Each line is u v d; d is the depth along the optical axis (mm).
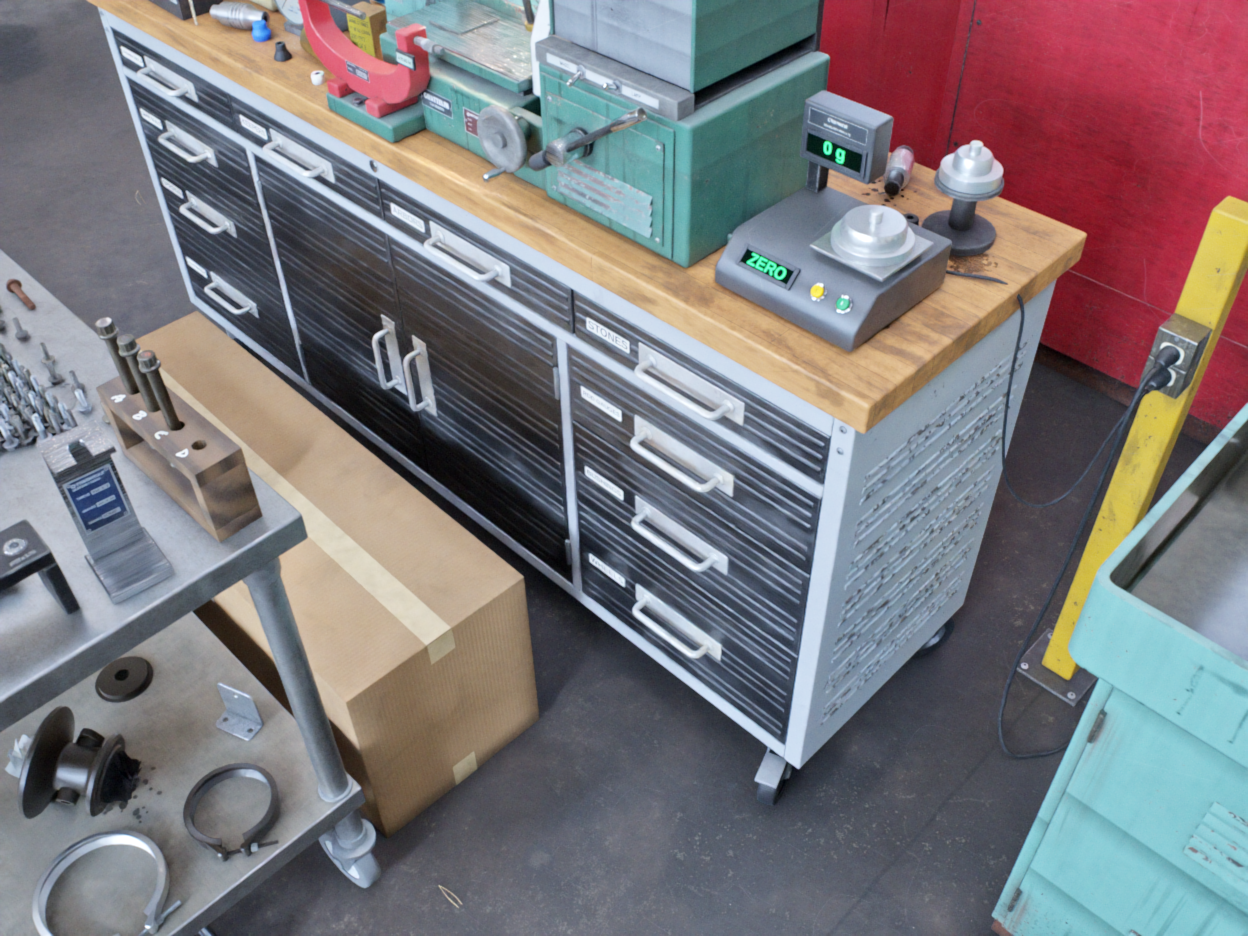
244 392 2241
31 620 1218
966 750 2103
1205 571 1325
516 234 1675
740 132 1477
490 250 1772
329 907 1907
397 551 1935
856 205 1521
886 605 1813
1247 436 1419
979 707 2170
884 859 1953
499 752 2117
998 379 1679
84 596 1241
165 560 1258
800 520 1560
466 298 1898
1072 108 2466
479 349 1951
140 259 3313
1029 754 2086
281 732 1800
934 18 3038
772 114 1509
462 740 2007
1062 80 2450
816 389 1386
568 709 2183
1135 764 1366
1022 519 2518
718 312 1473
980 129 2652
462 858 1967
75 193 3590
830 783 2060
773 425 1500
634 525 1804
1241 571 1324
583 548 2048
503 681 2006
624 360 1666
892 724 2146
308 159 2043
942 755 2097
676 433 1663
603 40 1473
